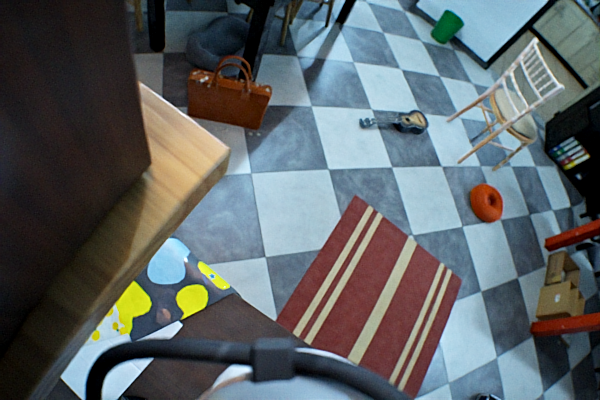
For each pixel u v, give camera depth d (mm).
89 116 66
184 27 1822
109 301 109
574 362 1907
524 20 2210
